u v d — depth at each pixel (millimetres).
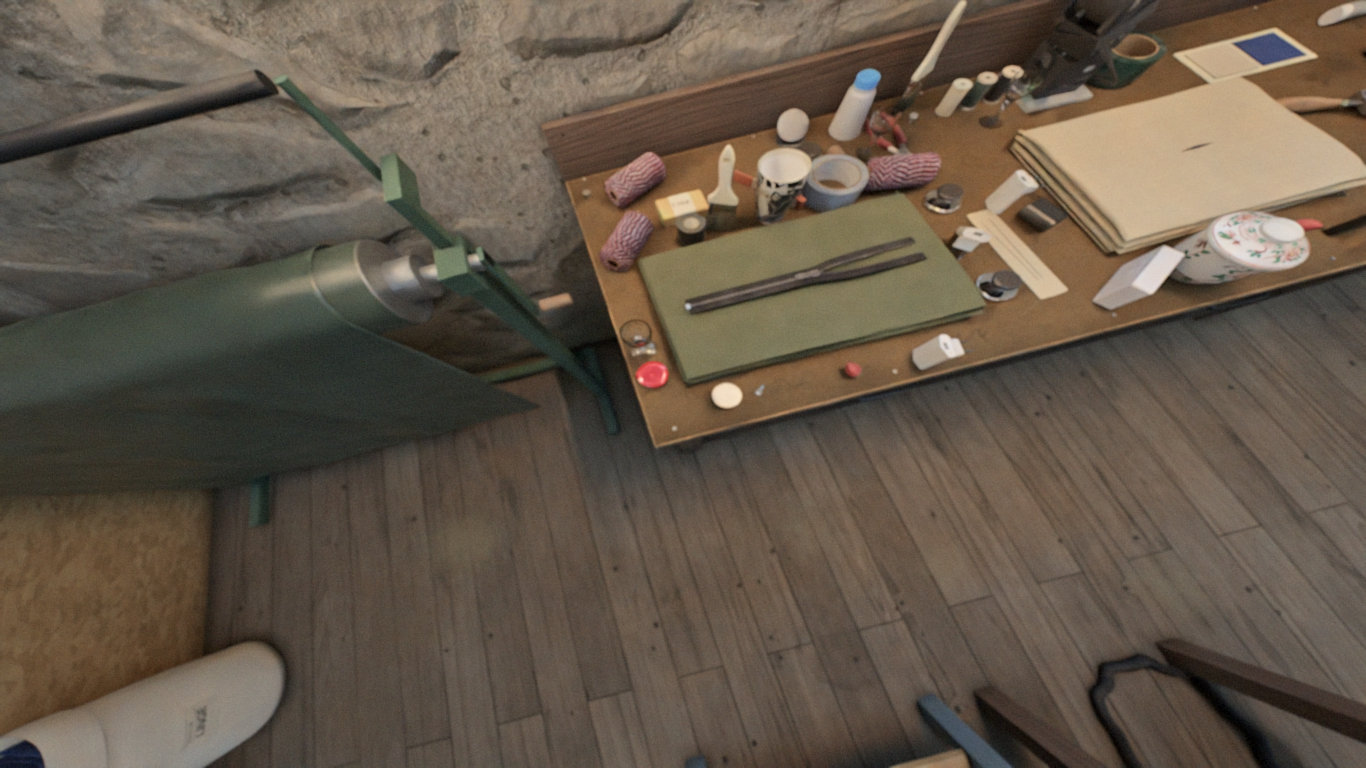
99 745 896
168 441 798
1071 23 624
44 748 844
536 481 1446
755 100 679
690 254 630
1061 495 1289
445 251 578
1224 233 511
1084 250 612
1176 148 615
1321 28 722
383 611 1340
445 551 1389
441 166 671
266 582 1404
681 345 575
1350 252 576
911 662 1172
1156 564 1204
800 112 703
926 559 1259
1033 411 1385
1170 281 584
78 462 792
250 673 1206
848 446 1397
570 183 746
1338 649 1102
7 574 1034
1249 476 1263
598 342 1616
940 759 933
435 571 1370
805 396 571
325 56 486
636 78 609
